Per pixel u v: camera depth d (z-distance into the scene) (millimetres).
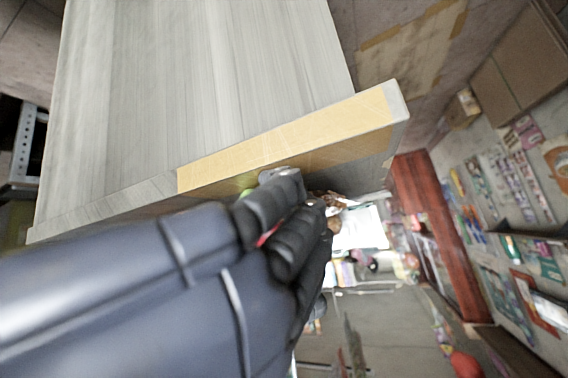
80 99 295
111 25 288
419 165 2649
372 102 105
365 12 789
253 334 52
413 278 3897
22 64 765
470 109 1419
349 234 798
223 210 53
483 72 1209
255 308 51
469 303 2231
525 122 1108
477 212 1862
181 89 188
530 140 1110
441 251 2409
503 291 1798
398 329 3709
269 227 63
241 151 139
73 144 280
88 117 272
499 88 1128
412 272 3701
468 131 1651
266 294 53
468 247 2220
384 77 1174
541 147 1054
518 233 1271
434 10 823
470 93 1434
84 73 305
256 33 157
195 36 192
